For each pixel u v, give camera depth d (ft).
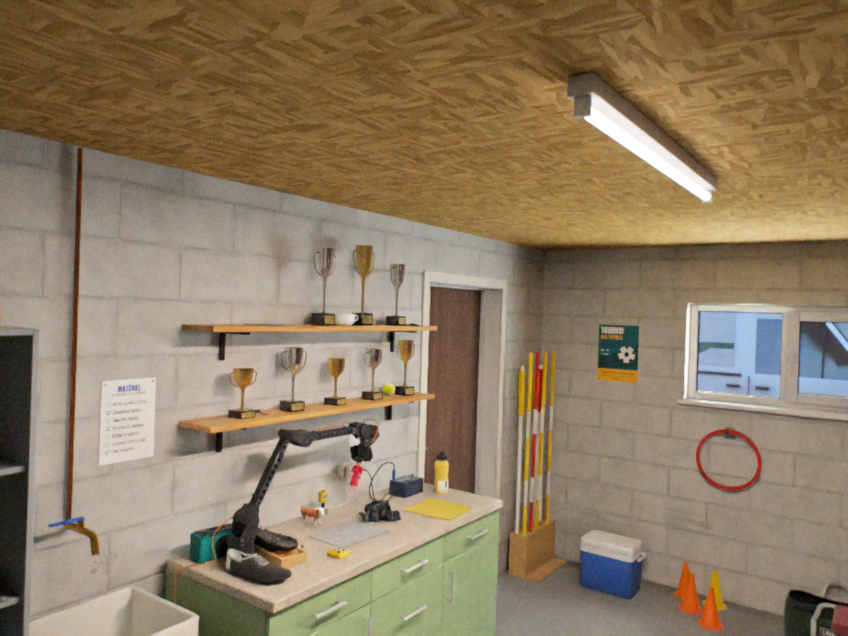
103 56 4.642
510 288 15.823
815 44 4.065
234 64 4.704
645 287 15.770
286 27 4.054
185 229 8.502
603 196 9.327
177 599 8.180
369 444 10.277
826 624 12.461
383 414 11.966
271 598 7.294
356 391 11.337
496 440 15.478
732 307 14.921
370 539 9.264
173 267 8.376
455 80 4.875
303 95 5.333
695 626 13.391
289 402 9.504
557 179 8.271
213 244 8.858
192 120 6.167
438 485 11.673
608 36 4.034
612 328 16.214
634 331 15.902
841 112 5.342
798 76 4.595
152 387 8.176
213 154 7.524
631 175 7.907
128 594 7.886
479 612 11.022
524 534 15.578
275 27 4.060
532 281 16.783
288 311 9.998
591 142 6.476
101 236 7.606
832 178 7.743
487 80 4.854
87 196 7.461
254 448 9.541
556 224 12.310
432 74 4.768
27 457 5.685
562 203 10.009
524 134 6.266
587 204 10.027
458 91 5.114
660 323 15.557
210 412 8.901
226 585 7.648
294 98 5.417
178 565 8.180
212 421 8.546
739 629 13.334
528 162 7.404
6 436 5.917
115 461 7.815
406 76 4.825
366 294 11.475
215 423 8.408
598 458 16.378
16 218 6.869
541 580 15.404
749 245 14.486
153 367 8.191
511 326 15.924
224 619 7.659
